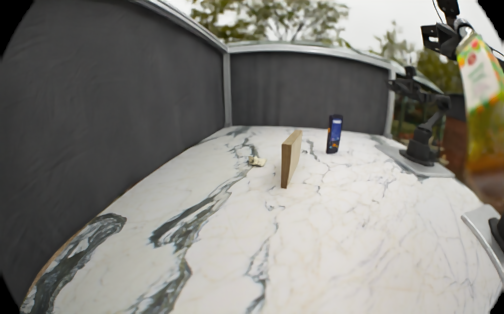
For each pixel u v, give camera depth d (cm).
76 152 18.7
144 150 40.8
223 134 90.5
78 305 5.8
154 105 43.2
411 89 34.7
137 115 36.3
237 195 34.4
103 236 19.2
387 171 43.2
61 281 6.8
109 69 22.9
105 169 27.7
